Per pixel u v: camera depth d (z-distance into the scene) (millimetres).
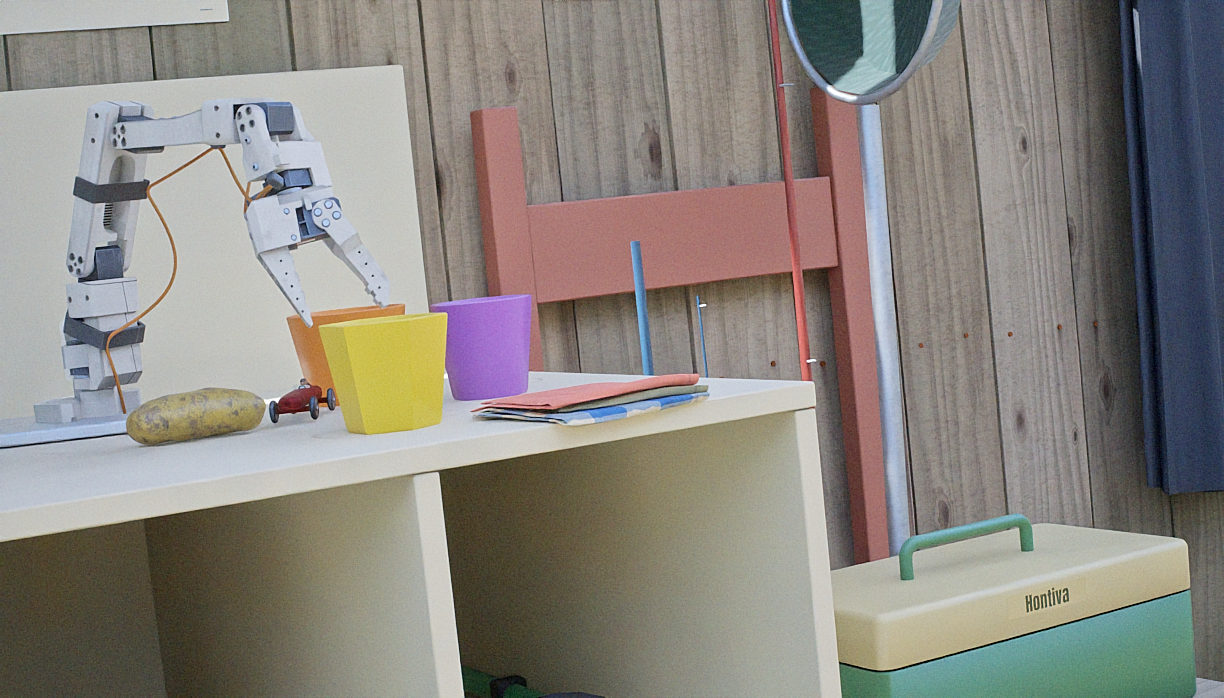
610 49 2064
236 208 1830
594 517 1648
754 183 2101
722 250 2078
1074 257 2386
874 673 1562
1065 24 2380
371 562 1311
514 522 1780
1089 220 2399
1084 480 2396
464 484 1863
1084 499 2396
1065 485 2380
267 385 1845
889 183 2244
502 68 2003
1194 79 2349
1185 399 2368
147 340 1788
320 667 1422
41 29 1765
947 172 2287
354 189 1889
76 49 1786
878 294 2041
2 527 1102
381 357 1317
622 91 2071
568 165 2039
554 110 2032
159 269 1793
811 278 2192
